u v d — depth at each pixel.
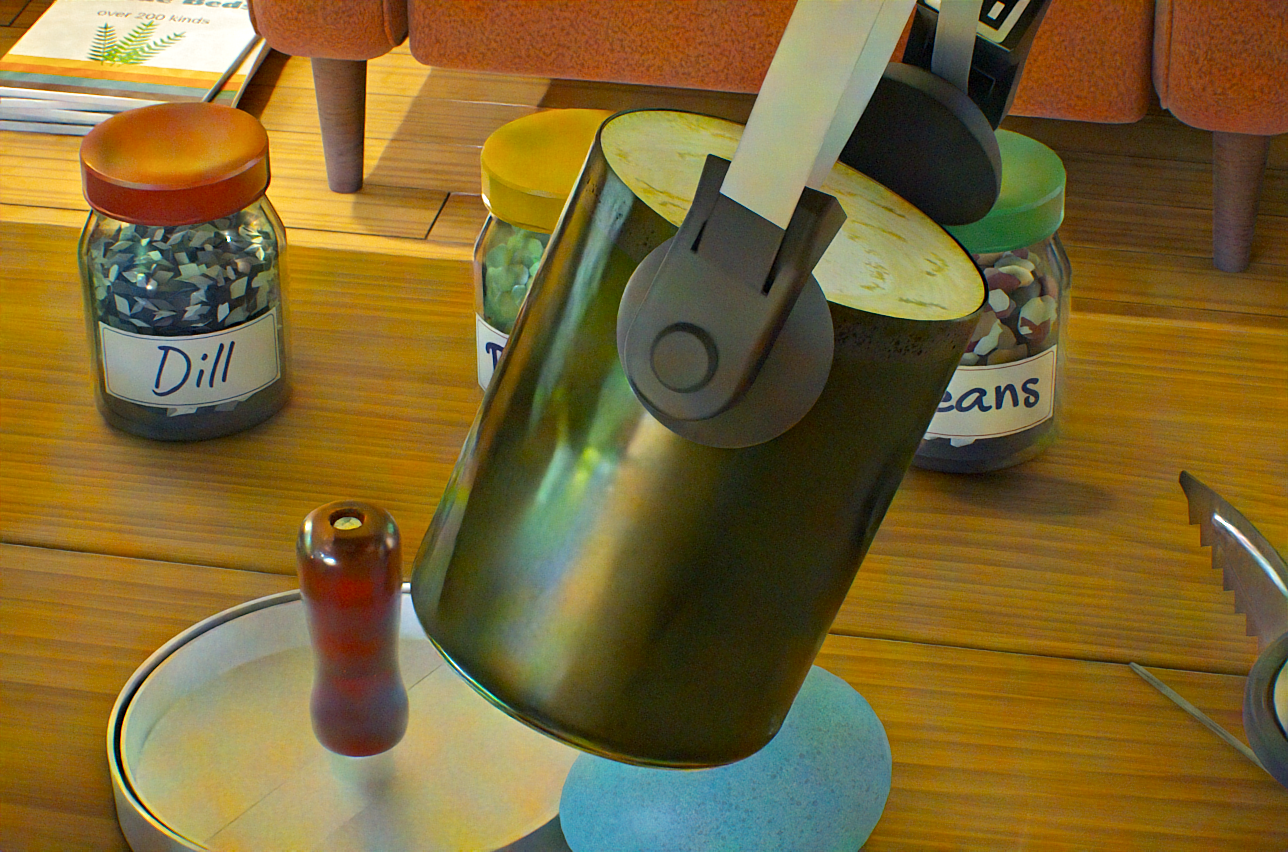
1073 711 0.875
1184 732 0.866
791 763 0.775
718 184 0.574
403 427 1.000
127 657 0.900
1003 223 0.934
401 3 2.604
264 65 2.956
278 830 0.827
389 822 0.829
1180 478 0.920
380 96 2.898
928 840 0.830
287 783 0.843
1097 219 2.693
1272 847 0.825
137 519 0.958
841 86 0.552
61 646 0.904
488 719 0.866
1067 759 0.857
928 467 0.978
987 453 0.984
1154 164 2.776
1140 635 0.904
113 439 0.995
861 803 0.785
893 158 0.682
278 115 2.869
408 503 0.964
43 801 0.845
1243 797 0.842
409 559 0.939
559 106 2.878
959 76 0.658
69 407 1.011
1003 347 0.956
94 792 0.849
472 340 1.043
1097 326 1.047
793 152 0.562
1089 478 0.972
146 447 0.991
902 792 0.846
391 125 2.850
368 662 0.820
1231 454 0.982
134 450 0.990
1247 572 0.885
